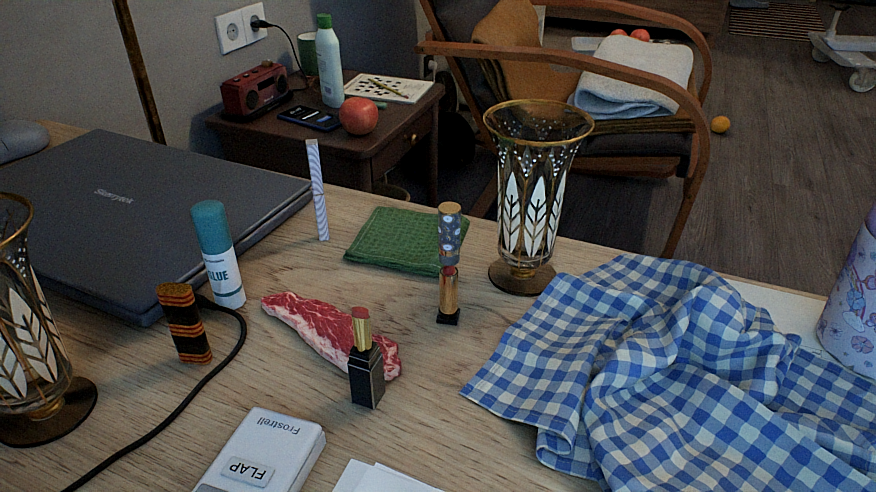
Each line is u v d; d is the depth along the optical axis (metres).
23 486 0.362
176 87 1.291
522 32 1.758
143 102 0.975
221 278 0.476
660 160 1.553
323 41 1.306
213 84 1.390
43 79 1.020
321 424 0.400
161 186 0.625
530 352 0.443
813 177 2.252
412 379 0.434
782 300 0.507
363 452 0.382
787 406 0.410
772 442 0.371
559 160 0.438
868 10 4.424
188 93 1.326
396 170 2.305
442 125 2.277
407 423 0.401
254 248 0.573
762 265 1.790
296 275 0.537
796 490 0.358
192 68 1.321
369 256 0.547
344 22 1.842
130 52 0.927
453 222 0.426
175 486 0.362
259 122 1.325
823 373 0.436
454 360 0.449
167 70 1.259
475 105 1.667
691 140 1.582
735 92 3.005
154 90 1.239
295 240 0.584
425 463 0.375
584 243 0.579
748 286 0.522
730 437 0.381
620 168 2.230
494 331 0.476
